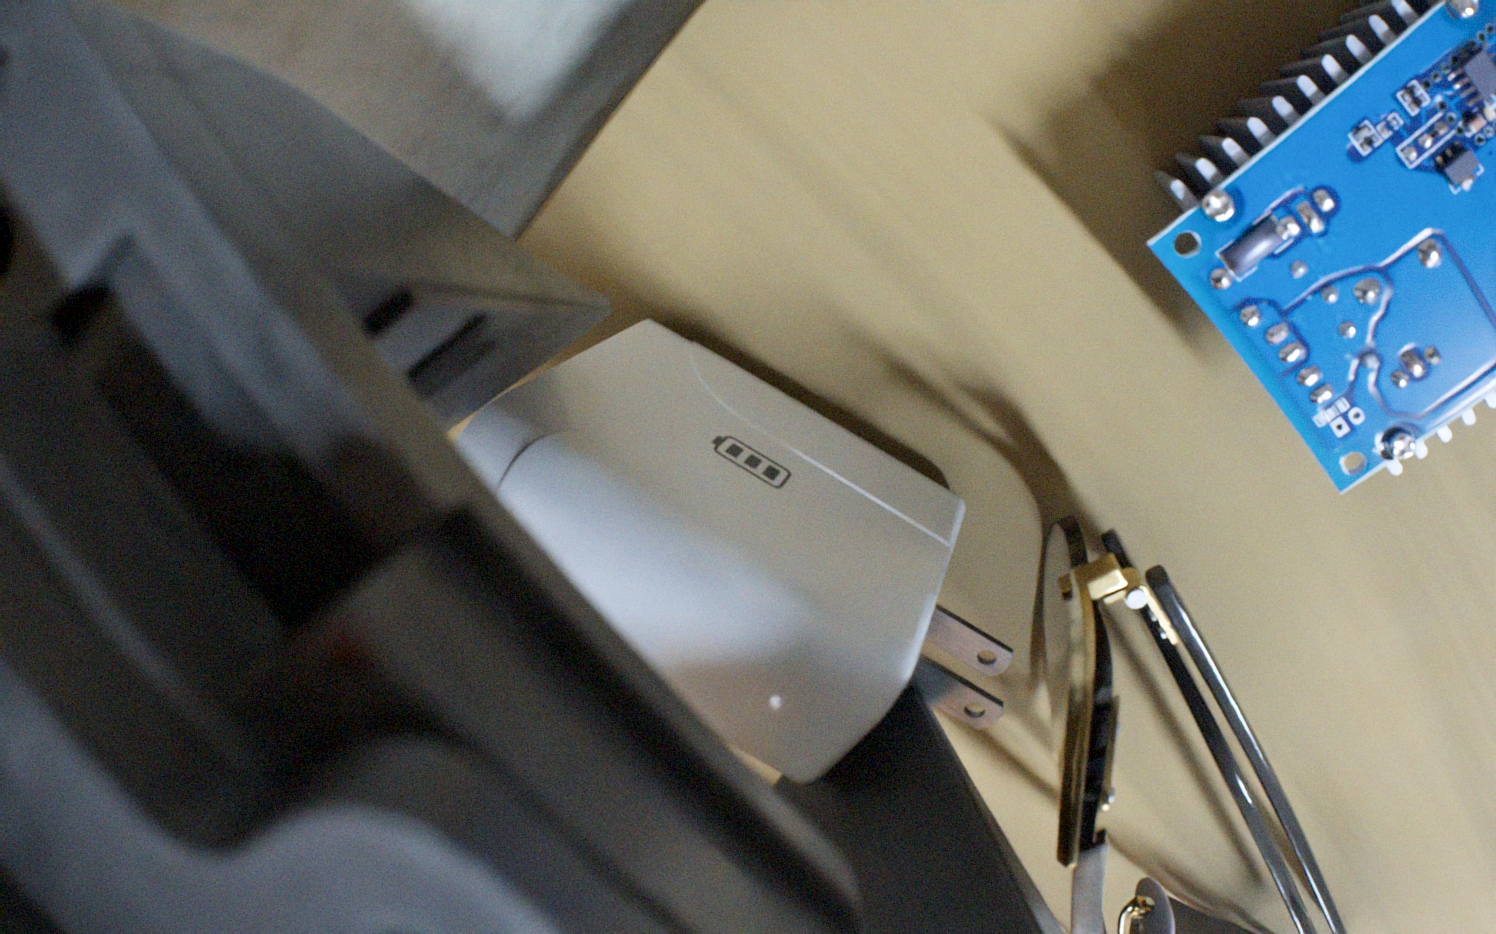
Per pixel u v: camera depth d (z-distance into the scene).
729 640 0.090
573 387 0.108
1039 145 0.103
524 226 0.214
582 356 0.115
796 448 0.116
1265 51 0.085
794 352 0.132
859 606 0.093
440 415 0.080
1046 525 0.126
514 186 0.187
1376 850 0.121
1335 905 0.101
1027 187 0.106
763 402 0.124
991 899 0.069
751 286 0.130
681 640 0.092
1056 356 0.114
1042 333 0.114
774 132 0.118
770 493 0.105
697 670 0.094
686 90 0.120
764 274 0.128
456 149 0.151
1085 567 0.096
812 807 0.098
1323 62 0.068
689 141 0.124
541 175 0.193
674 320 0.139
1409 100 0.064
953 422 0.126
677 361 0.125
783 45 0.111
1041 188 0.105
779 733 0.093
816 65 0.111
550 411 0.101
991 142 0.106
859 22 0.105
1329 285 0.076
